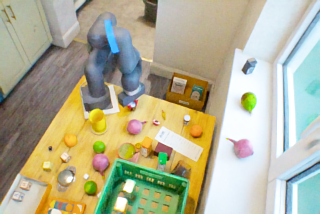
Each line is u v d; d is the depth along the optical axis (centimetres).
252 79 110.5
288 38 104.8
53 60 233.9
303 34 95.6
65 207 89.4
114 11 291.3
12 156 173.0
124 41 82.2
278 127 90.0
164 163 95.1
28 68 222.1
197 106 210.8
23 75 217.9
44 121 193.6
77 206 90.2
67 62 234.2
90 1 300.1
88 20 276.2
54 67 228.7
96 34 81.5
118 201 83.3
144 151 102.1
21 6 181.6
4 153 173.5
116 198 94.9
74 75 225.3
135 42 260.9
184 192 86.2
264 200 77.7
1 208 85.3
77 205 90.4
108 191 88.4
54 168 100.1
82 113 117.7
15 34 184.6
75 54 241.6
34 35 208.8
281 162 72.2
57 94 210.7
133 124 109.2
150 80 231.2
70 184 96.5
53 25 225.6
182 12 174.0
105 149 108.3
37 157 102.0
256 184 80.9
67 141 103.1
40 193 93.1
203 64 208.7
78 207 90.0
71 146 104.8
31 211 88.6
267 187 76.2
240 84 107.7
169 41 200.0
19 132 185.1
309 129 53.5
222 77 176.6
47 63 230.9
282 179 72.1
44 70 225.3
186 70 221.1
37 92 209.6
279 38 106.8
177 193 97.6
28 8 189.9
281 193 69.6
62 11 220.6
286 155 70.3
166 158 96.2
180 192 94.2
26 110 197.6
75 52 243.3
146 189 99.6
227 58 180.4
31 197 91.7
